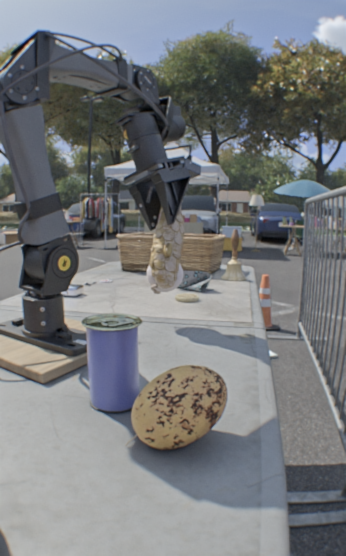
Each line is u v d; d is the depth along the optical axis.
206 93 26.944
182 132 0.704
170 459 0.290
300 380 2.123
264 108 25.713
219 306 0.832
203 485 0.255
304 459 1.342
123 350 0.358
